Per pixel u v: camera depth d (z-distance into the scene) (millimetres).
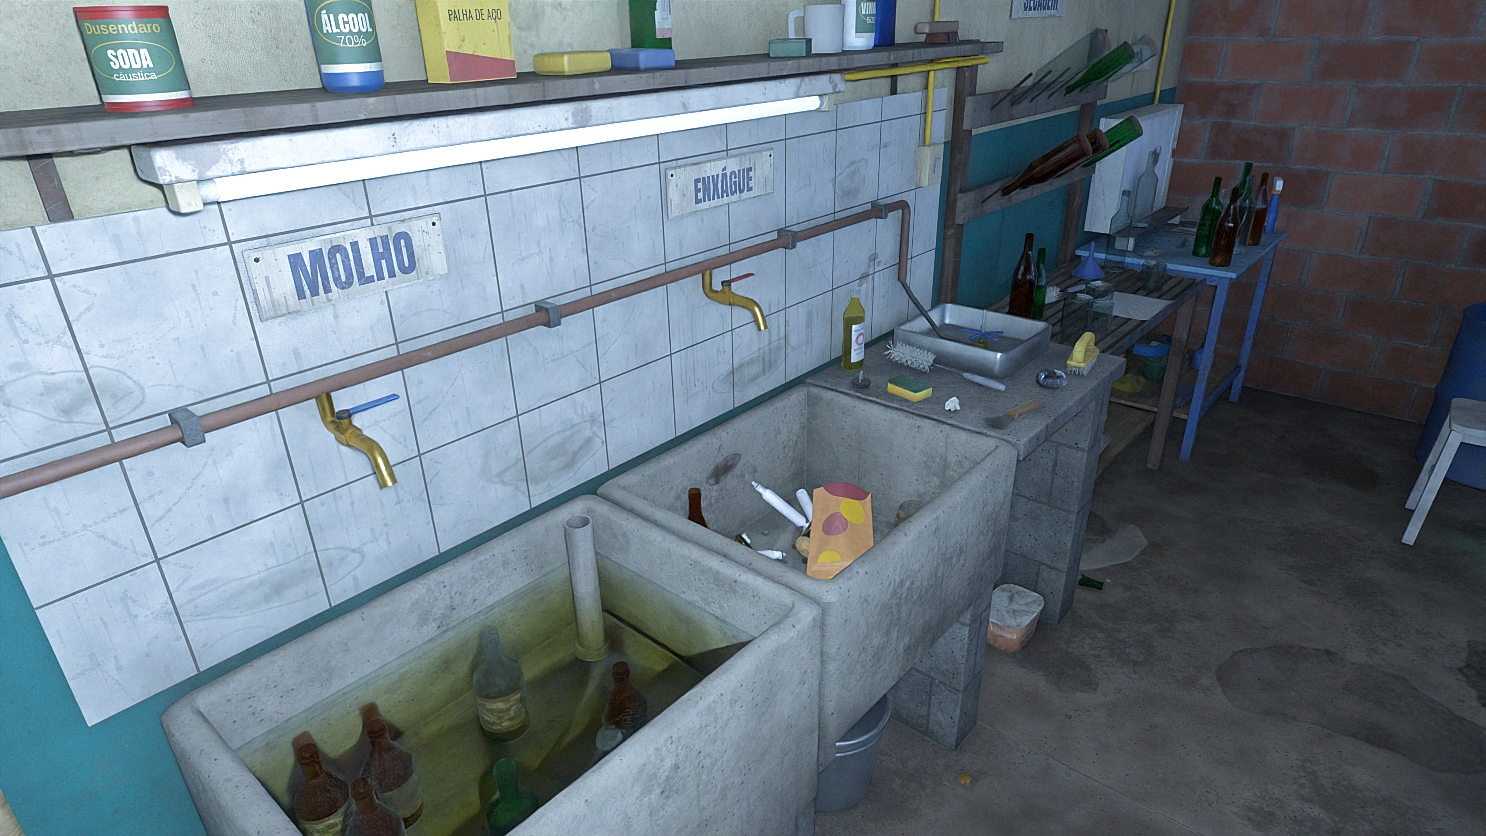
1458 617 2613
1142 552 2962
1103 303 2941
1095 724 2260
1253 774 2102
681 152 1727
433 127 1096
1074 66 3067
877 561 1507
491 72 1245
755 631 1480
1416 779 2077
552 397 1644
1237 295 4106
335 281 1263
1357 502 3222
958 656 2065
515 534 1602
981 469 1783
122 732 1223
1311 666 2437
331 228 1246
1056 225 3333
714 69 1417
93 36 878
